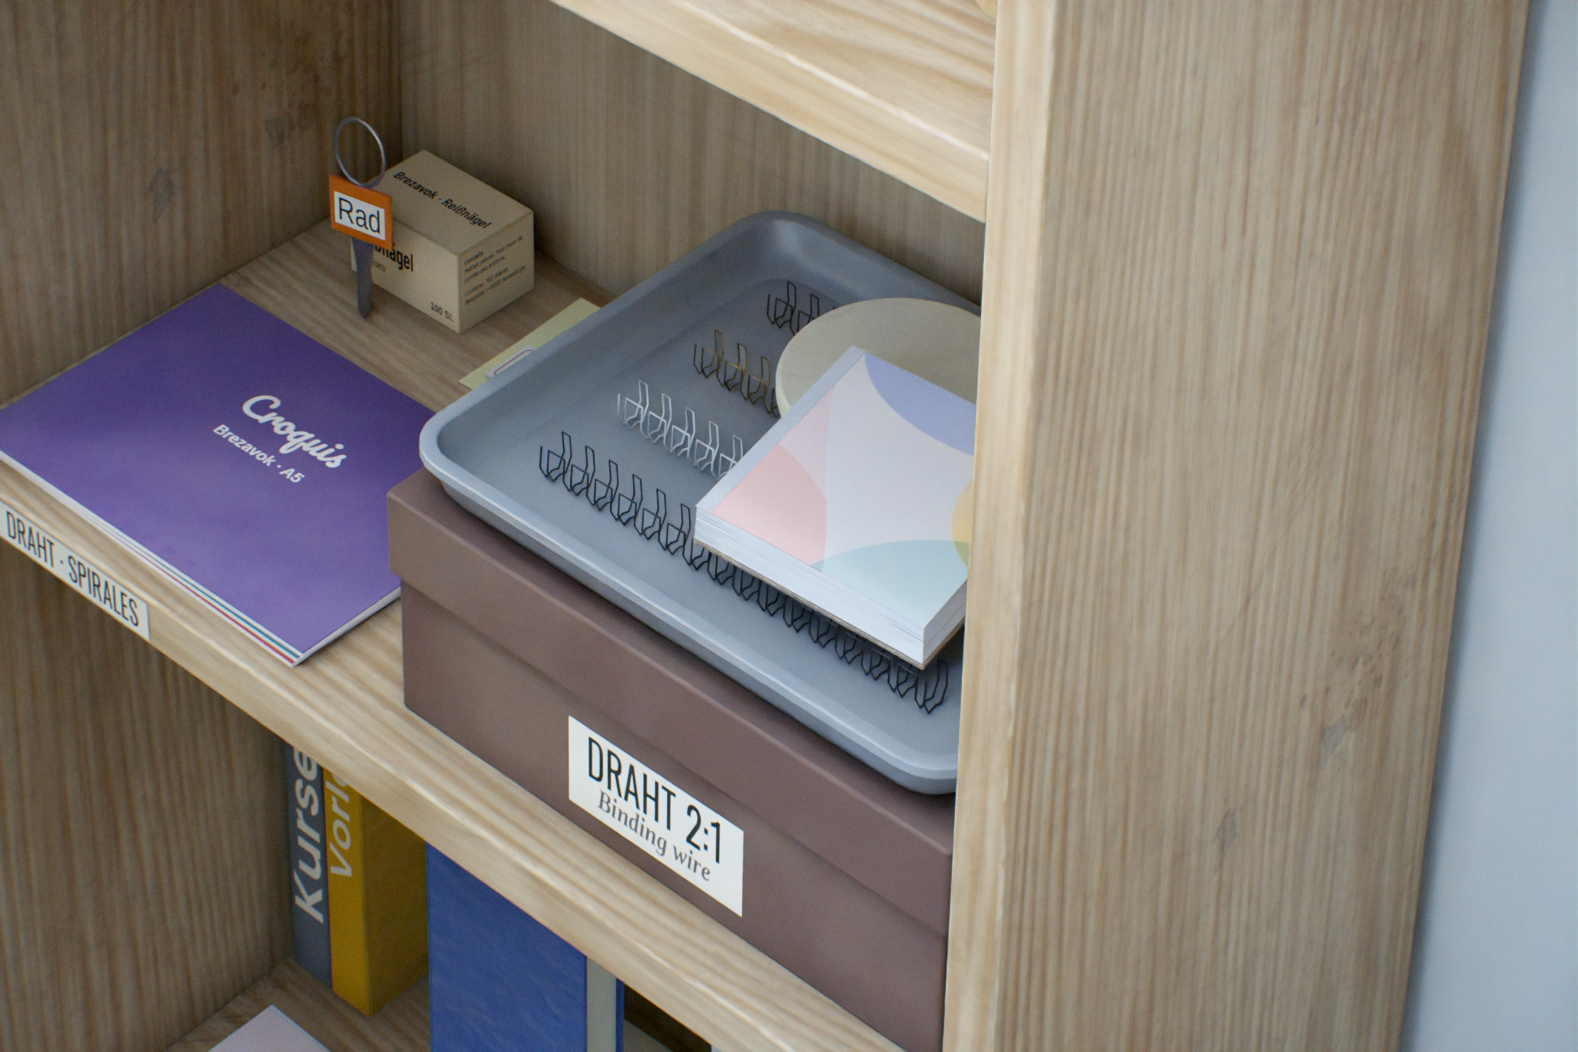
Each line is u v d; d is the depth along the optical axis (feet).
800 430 4.411
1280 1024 4.550
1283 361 3.991
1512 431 4.506
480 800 4.532
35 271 5.161
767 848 4.255
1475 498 4.581
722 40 3.723
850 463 4.360
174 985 5.892
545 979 5.207
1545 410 4.461
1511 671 4.632
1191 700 4.068
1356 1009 4.733
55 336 5.231
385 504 4.980
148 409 5.142
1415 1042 4.959
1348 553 4.280
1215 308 3.827
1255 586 4.109
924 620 4.161
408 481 4.546
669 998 4.328
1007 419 3.611
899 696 4.215
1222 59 3.675
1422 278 4.209
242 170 5.433
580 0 3.853
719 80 3.746
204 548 4.887
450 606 4.512
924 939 4.114
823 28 3.713
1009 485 3.639
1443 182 4.175
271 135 5.460
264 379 5.211
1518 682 4.630
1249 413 3.964
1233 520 4.013
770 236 4.937
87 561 4.911
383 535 4.923
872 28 3.716
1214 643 4.070
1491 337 4.481
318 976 6.052
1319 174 3.922
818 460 4.368
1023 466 3.618
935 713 4.192
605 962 4.393
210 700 5.746
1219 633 4.072
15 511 4.997
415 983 6.061
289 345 5.282
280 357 5.257
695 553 4.422
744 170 5.182
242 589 4.818
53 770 5.508
